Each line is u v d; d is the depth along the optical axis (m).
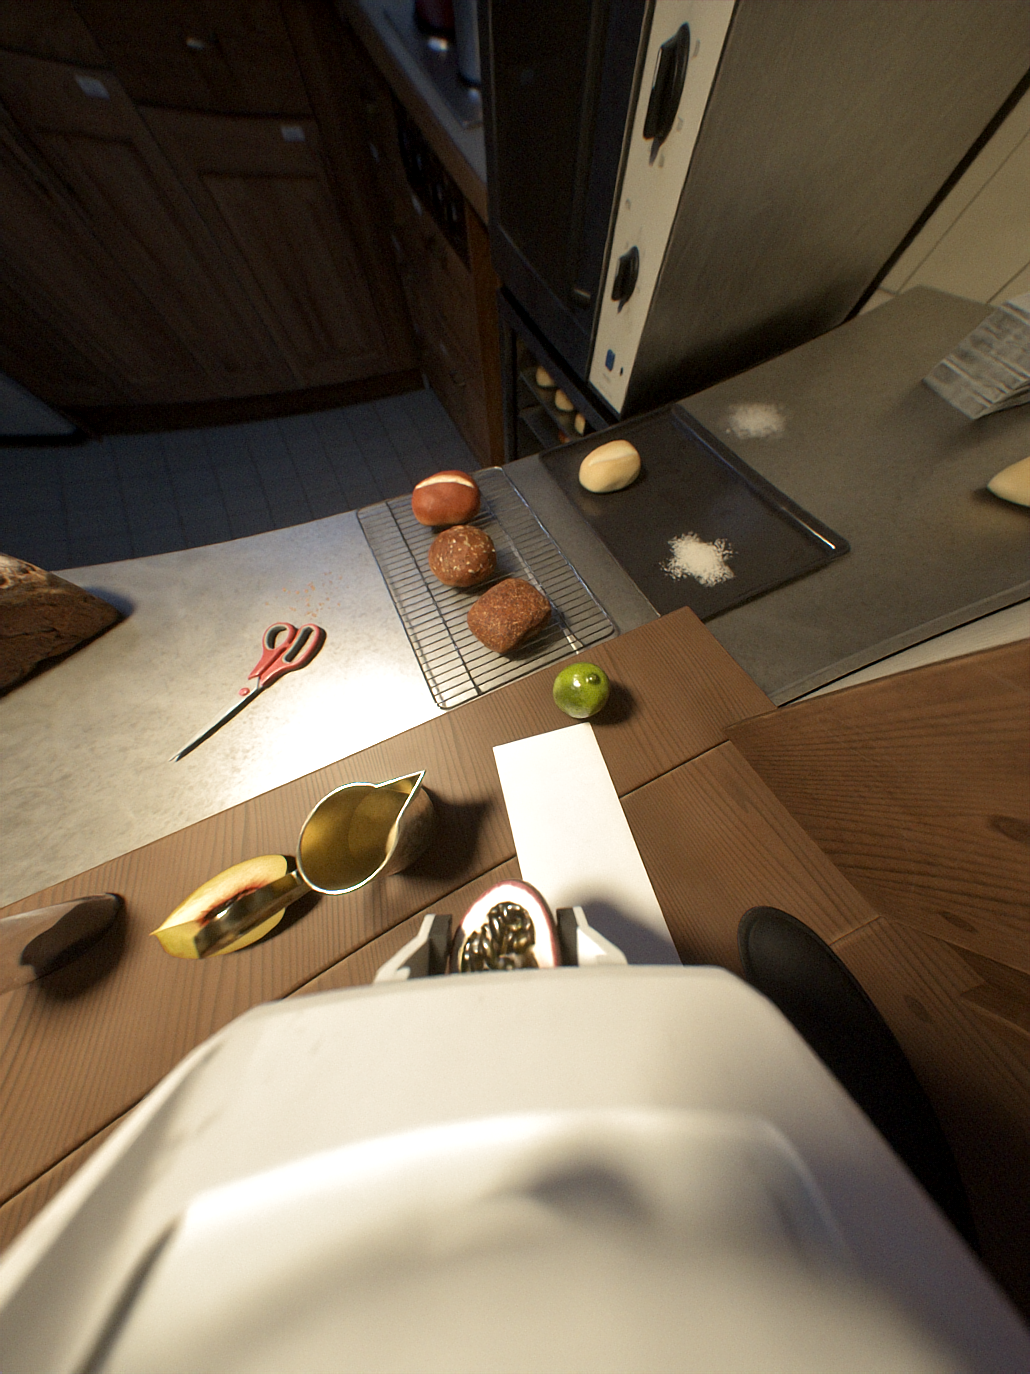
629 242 0.551
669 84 0.458
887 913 0.233
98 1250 0.080
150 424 1.919
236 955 0.231
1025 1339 0.075
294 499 1.779
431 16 1.051
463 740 0.287
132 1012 0.225
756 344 0.692
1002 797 0.160
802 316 0.699
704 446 0.571
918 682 0.161
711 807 0.264
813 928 0.235
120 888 0.249
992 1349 0.073
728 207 0.509
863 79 0.503
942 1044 0.219
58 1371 0.072
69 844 0.334
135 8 1.331
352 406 2.111
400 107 1.165
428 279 1.425
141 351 1.707
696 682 0.309
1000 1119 0.211
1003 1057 0.219
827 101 0.496
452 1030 0.103
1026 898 0.173
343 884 0.194
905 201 0.642
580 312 0.670
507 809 0.261
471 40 0.945
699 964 0.226
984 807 0.166
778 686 0.393
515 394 1.180
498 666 0.386
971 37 0.540
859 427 0.577
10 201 1.454
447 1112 0.087
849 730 0.194
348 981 0.223
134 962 0.233
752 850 0.252
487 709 0.299
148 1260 0.080
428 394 2.176
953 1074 0.215
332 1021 0.109
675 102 0.462
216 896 0.220
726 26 0.420
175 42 1.365
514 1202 0.066
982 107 0.607
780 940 0.219
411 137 1.160
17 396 1.702
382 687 0.395
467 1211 0.066
